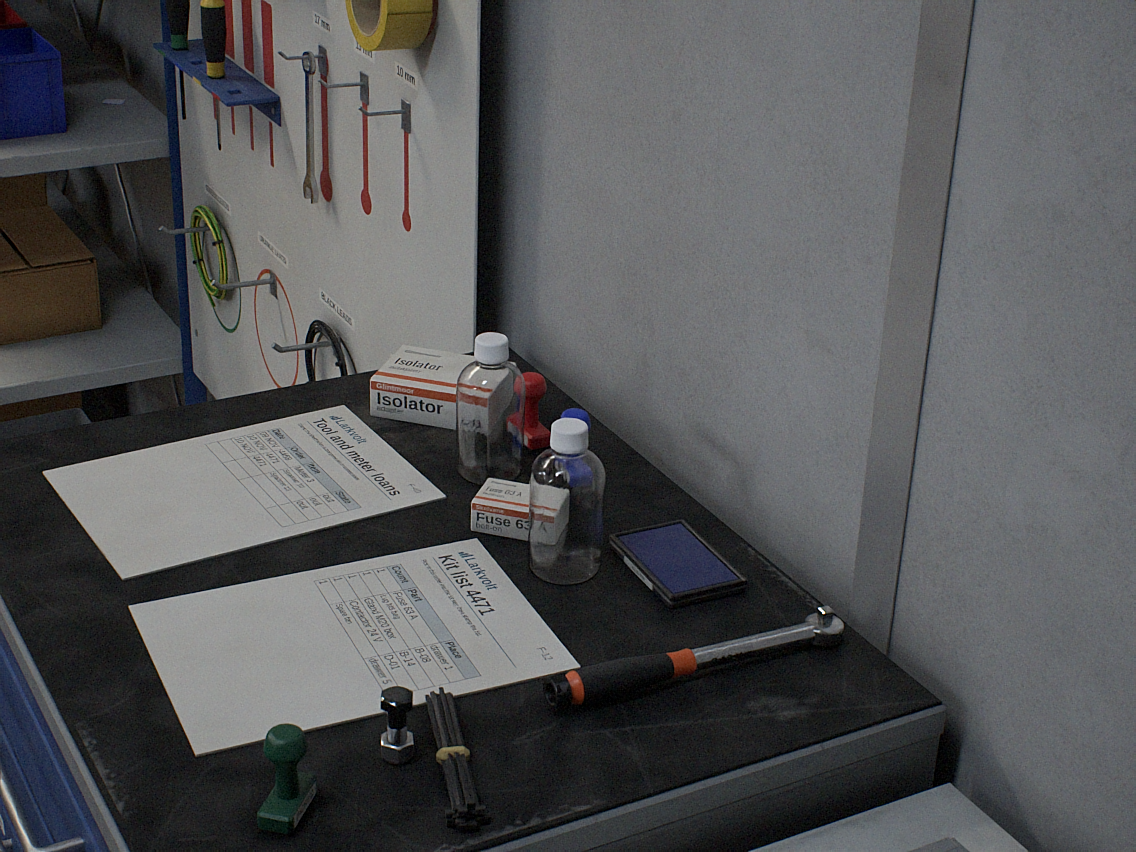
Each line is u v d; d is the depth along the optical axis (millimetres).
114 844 1230
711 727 1352
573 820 1254
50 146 2742
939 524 1396
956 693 1416
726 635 1464
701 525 1621
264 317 2579
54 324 2999
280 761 1213
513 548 1574
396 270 2120
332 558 1549
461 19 1847
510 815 1254
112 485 1645
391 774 1289
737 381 1611
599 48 1715
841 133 1413
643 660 1381
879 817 1361
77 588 1493
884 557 1461
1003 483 1321
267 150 2437
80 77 3068
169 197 3067
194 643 1424
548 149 1843
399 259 2106
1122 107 1153
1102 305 1201
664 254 1681
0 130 2753
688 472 1716
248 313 2640
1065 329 1235
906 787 1414
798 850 1324
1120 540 1226
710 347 1640
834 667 1428
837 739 1350
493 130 1944
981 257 1297
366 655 1417
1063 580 1284
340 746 1316
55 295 2980
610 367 1813
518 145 1899
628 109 1689
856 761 1370
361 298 2235
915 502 1417
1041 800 1350
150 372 2941
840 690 1400
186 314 2926
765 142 1505
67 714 1340
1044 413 1269
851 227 1424
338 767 1295
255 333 2629
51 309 2986
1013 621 1340
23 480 1652
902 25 1326
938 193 1321
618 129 1712
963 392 1342
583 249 1817
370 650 1423
